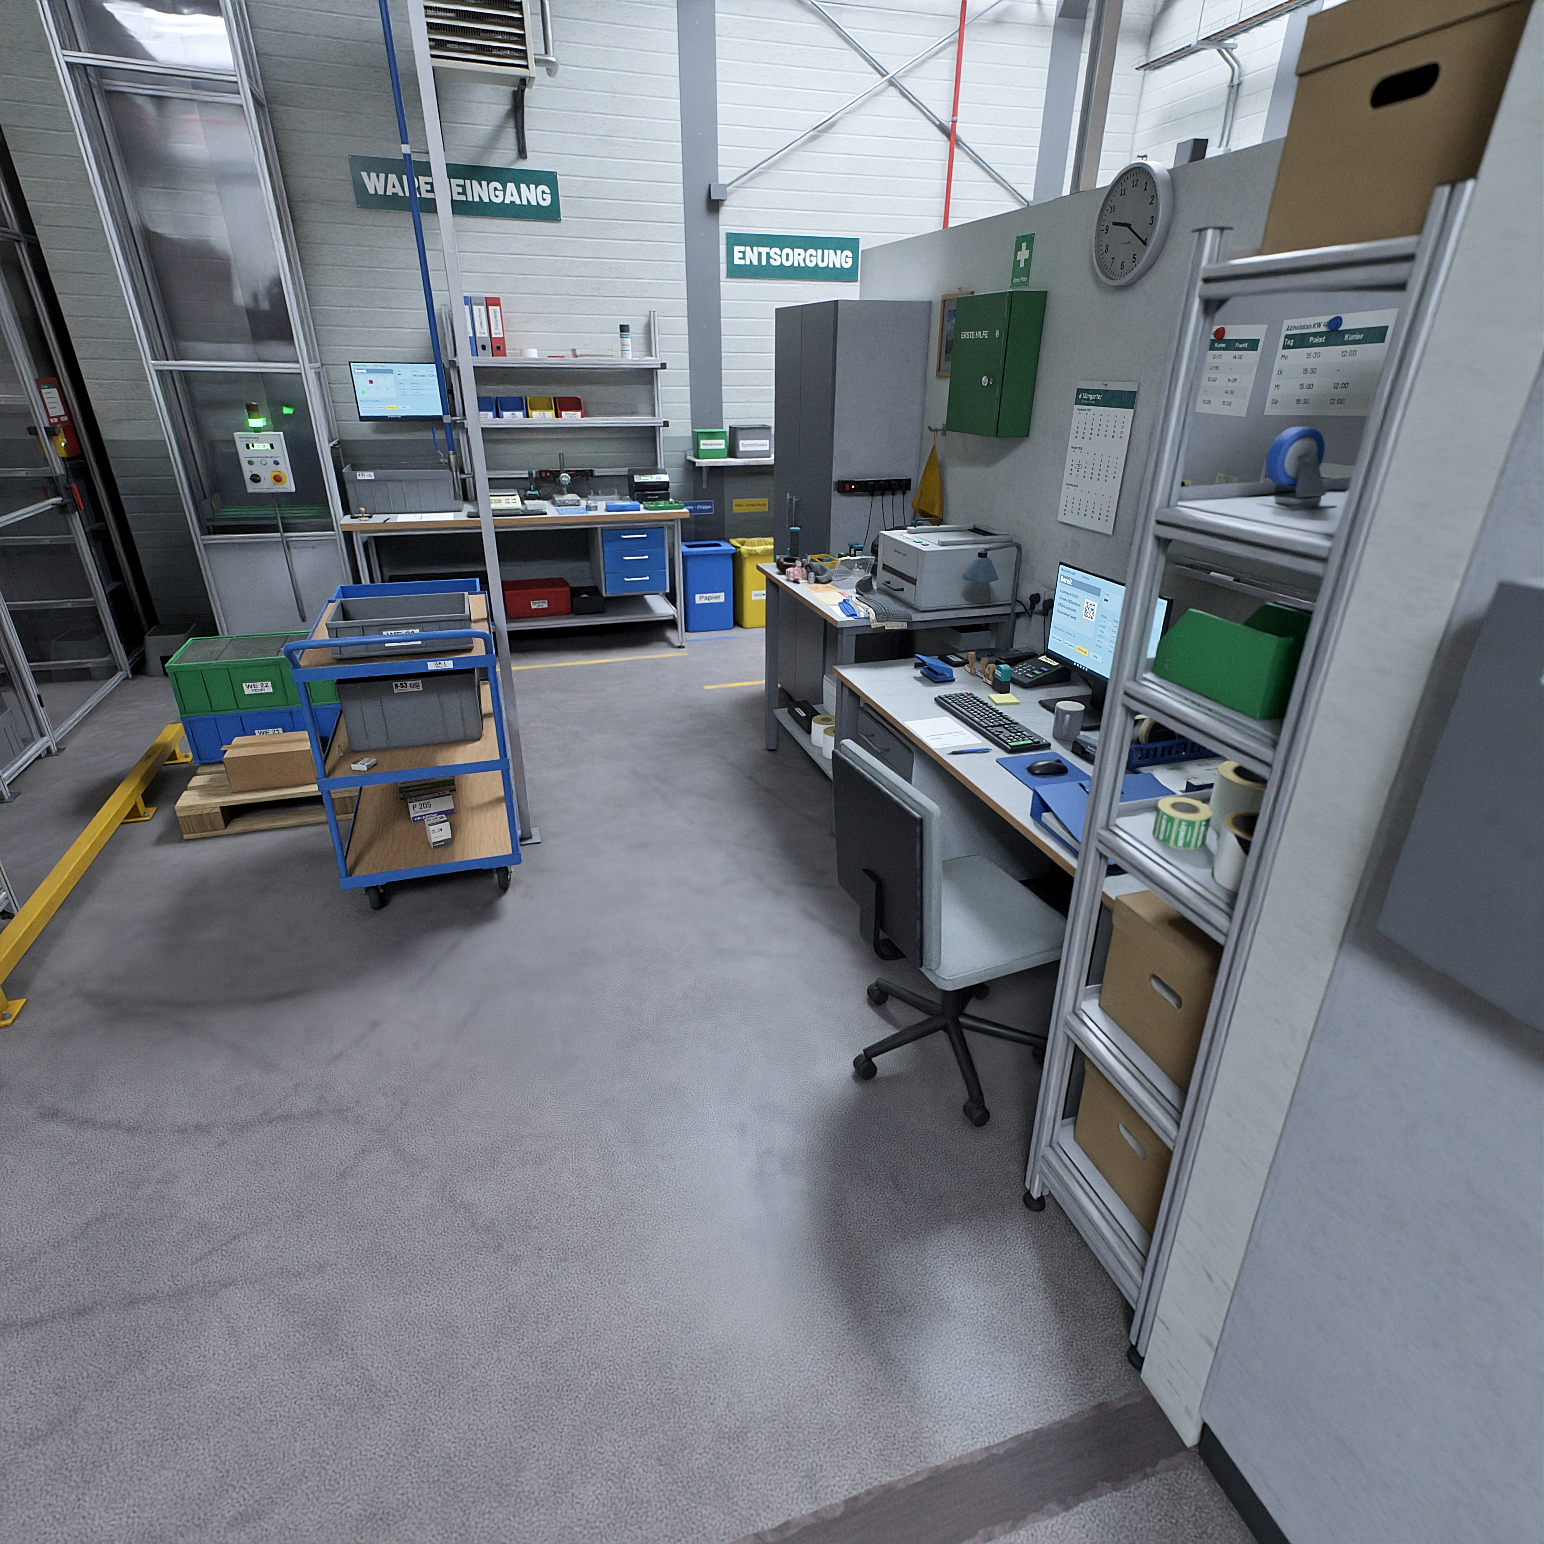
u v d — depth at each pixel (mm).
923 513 4020
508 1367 1724
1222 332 2391
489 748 3003
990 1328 1794
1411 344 1002
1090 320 2900
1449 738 935
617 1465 1578
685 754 4327
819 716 3909
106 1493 1558
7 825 3654
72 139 4640
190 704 3736
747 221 5663
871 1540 1485
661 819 3718
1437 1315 1122
